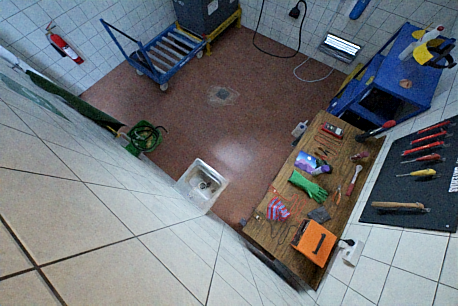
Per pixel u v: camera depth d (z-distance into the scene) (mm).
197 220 994
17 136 378
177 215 766
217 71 3132
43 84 1218
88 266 217
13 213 208
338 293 984
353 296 894
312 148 1608
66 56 2538
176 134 2662
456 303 568
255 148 2550
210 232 954
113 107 2874
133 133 1684
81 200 335
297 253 1292
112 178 583
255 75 3080
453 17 1847
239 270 693
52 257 194
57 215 256
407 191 984
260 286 704
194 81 3053
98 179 489
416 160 1003
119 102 2910
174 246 453
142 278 266
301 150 1602
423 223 801
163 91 2982
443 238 709
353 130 1671
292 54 3259
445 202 774
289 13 2793
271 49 3319
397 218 934
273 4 2915
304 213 1396
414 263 745
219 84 3018
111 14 2692
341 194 1447
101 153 781
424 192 891
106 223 327
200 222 1005
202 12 2634
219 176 1550
